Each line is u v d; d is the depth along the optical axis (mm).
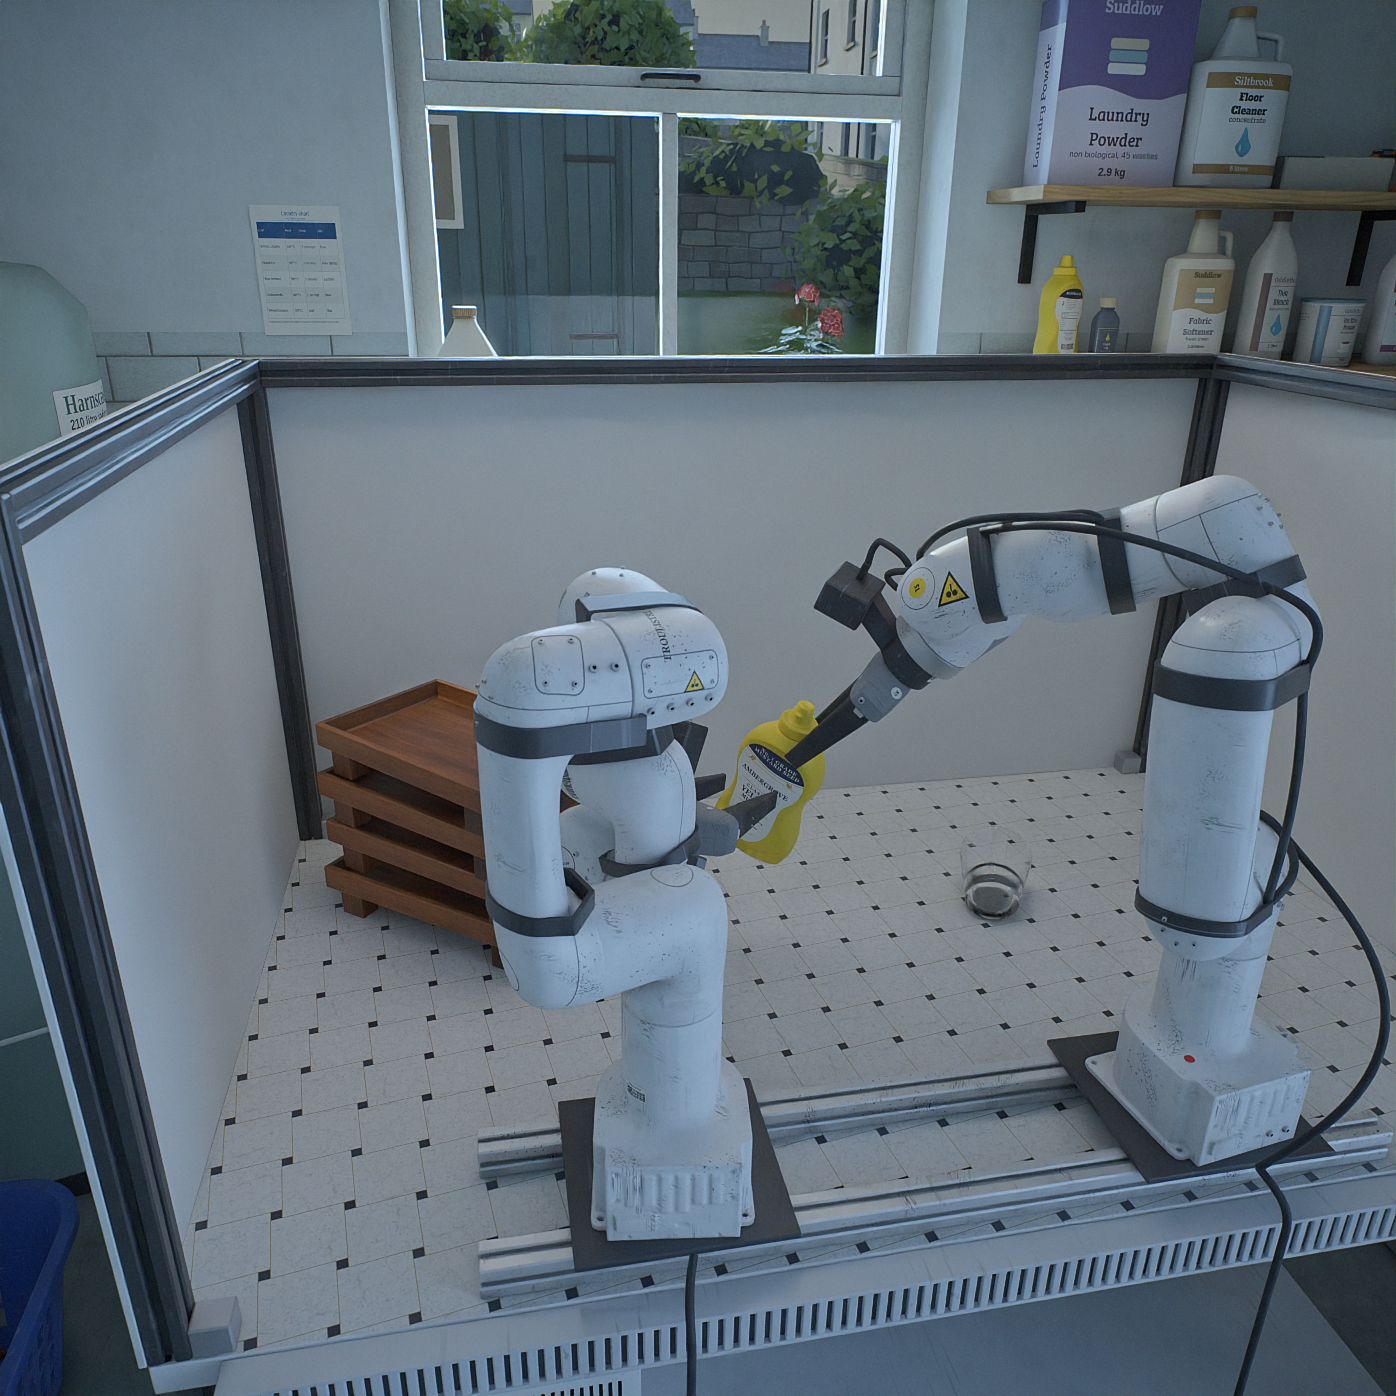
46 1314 1446
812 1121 1001
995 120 1988
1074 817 1572
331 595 1397
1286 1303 1425
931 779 1674
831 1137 1000
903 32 2074
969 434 1477
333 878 1311
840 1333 868
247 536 1281
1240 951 903
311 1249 882
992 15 1922
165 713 926
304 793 1467
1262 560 811
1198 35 1986
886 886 1396
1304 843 1405
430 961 1239
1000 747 1676
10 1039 1644
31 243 1829
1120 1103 993
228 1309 802
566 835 904
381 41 1797
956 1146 991
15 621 579
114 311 1886
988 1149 988
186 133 1804
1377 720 1276
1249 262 2159
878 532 1506
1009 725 1664
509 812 702
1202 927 807
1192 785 780
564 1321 829
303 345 1952
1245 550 812
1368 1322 1658
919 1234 902
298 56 1787
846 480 1469
